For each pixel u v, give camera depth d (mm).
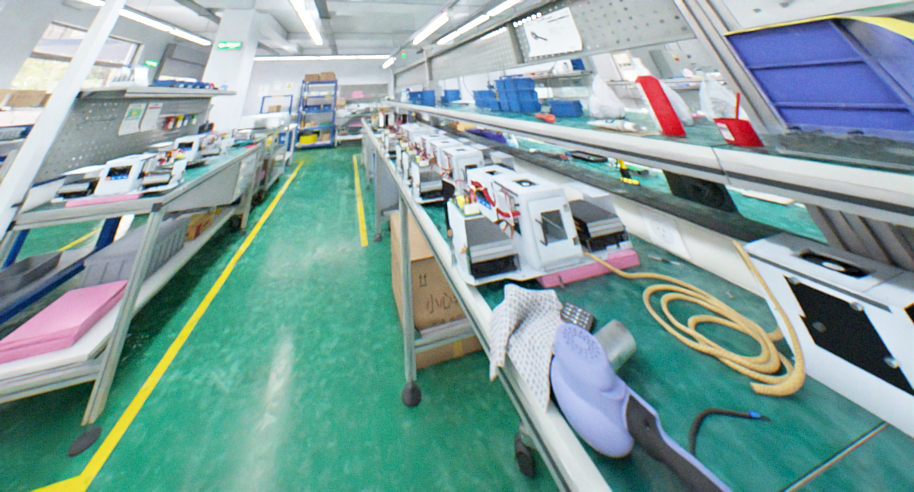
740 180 402
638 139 547
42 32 3589
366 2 4985
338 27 6756
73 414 958
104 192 1171
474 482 743
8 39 3236
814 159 348
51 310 1107
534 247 576
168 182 1245
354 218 2373
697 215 621
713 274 553
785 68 438
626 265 588
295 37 6969
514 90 1219
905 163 294
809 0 472
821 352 353
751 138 427
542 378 354
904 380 302
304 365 1092
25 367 930
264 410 941
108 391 940
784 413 321
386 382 1012
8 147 3283
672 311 470
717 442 299
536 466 769
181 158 1341
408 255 1137
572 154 1487
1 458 846
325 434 866
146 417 938
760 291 493
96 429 896
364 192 2992
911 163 291
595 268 572
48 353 978
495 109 1360
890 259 397
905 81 362
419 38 2130
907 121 341
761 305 473
